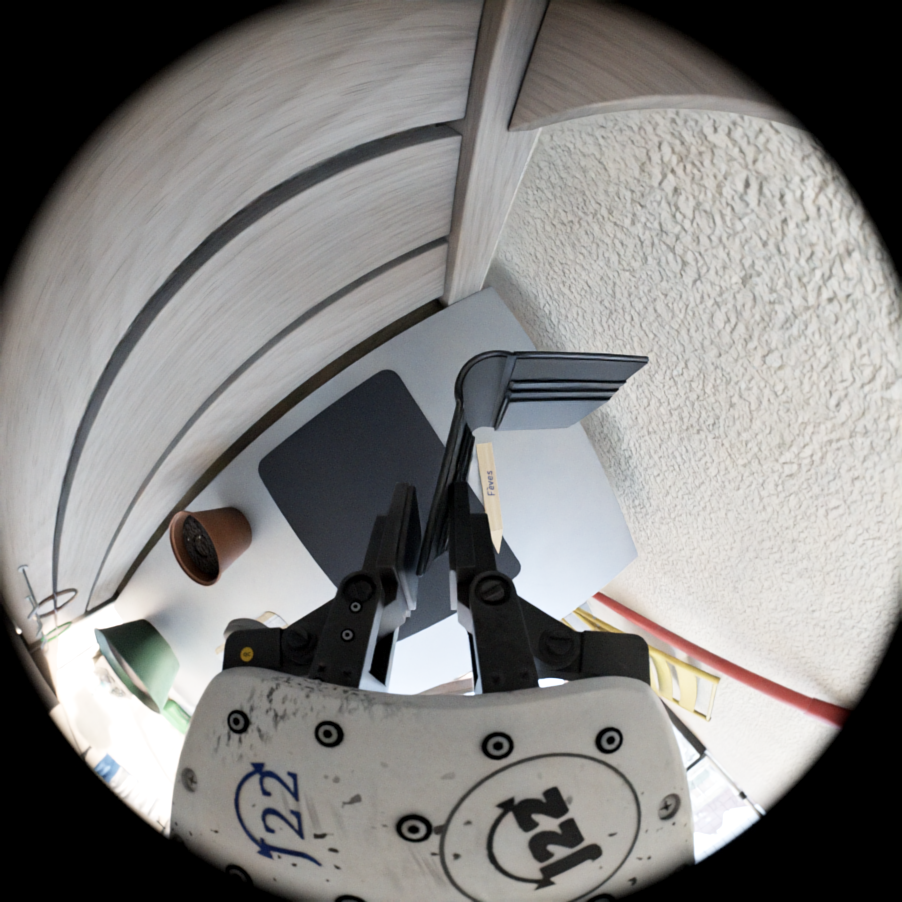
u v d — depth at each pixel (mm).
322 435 274
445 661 302
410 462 283
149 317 70
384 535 74
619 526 312
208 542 206
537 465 298
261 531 275
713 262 96
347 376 277
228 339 130
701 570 260
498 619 53
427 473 285
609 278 196
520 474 297
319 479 276
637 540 424
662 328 177
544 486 300
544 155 139
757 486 140
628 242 149
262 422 293
